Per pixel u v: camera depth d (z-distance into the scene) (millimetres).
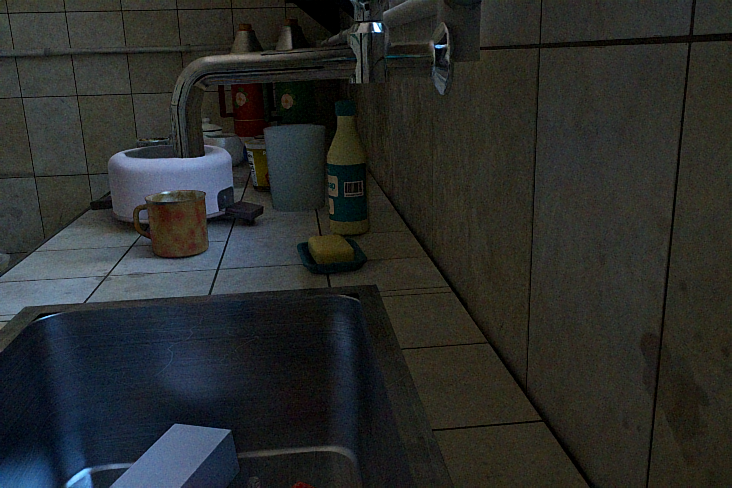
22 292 852
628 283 391
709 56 303
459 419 528
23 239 2658
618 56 387
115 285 869
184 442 747
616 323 409
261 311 804
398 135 1219
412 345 664
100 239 1096
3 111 2524
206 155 1130
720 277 304
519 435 504
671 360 349
